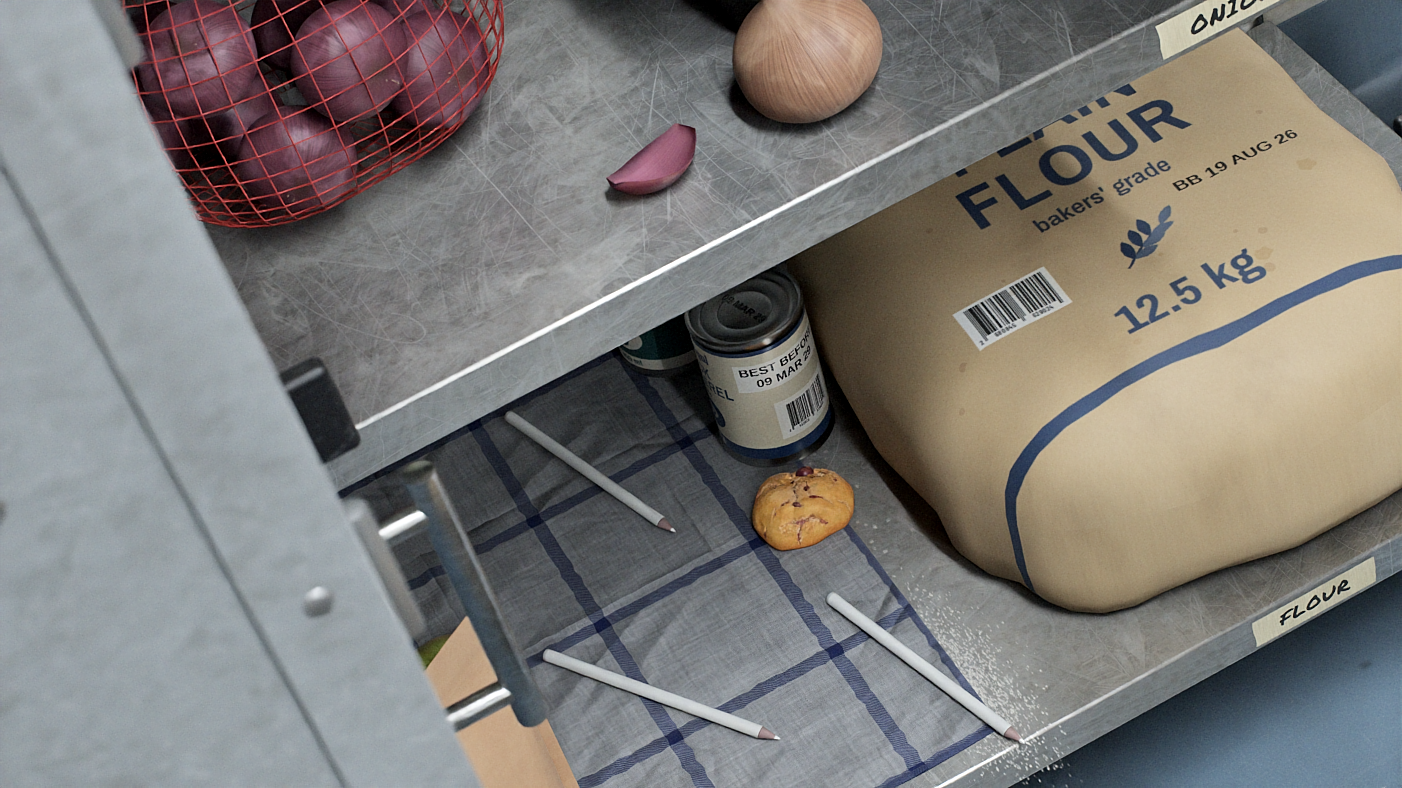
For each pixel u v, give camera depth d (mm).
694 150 1537
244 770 666
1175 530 1833
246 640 645
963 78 1552
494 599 1104
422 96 1556
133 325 585
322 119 1541
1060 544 1839
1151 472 1809
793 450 2028
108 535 614
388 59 1515
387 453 1507
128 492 610
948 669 1886
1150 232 1883
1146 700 1862
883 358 1915
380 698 668
